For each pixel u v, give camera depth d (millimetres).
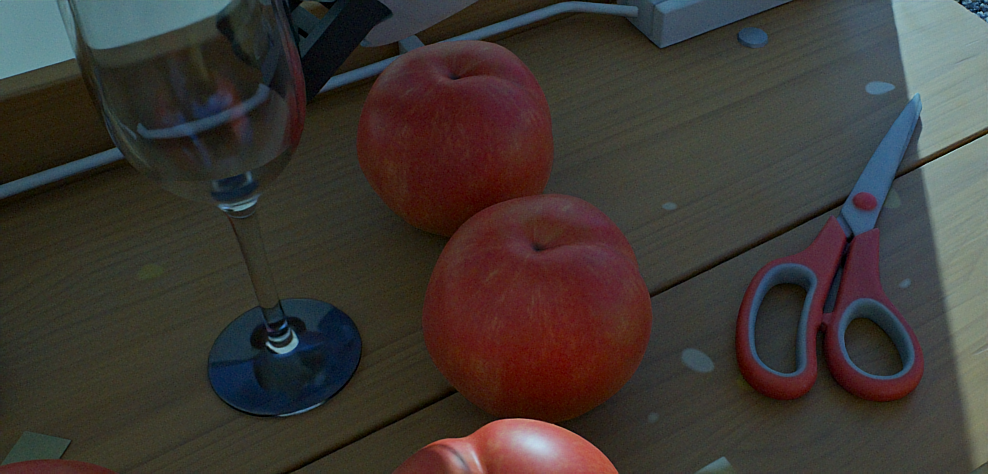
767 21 595
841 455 401
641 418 407
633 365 376
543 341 349
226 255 451
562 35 574
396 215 473
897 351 437
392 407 403
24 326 419
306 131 508
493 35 554
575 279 355
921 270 469
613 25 583
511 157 420
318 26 368
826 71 566
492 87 422
